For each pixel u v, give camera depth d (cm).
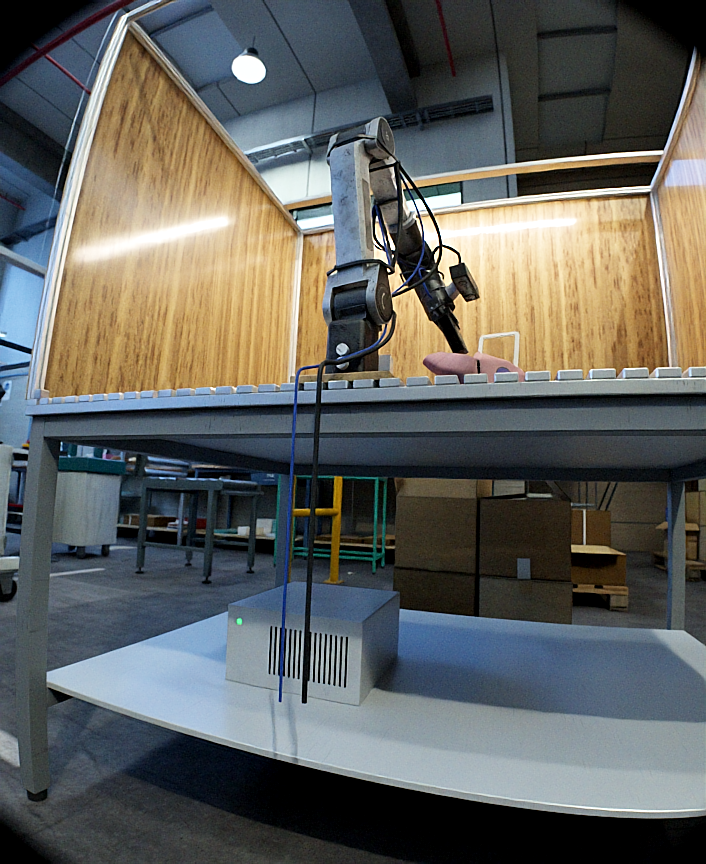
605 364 144.6
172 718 67.2
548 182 726.5
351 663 77.5
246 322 149.7
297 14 469.1
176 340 117.3
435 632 123.9
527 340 153.4
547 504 172.0
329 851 67.5
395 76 482.5
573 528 304.4
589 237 150.8
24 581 73.9
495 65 505.8
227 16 468.0
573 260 151.7
